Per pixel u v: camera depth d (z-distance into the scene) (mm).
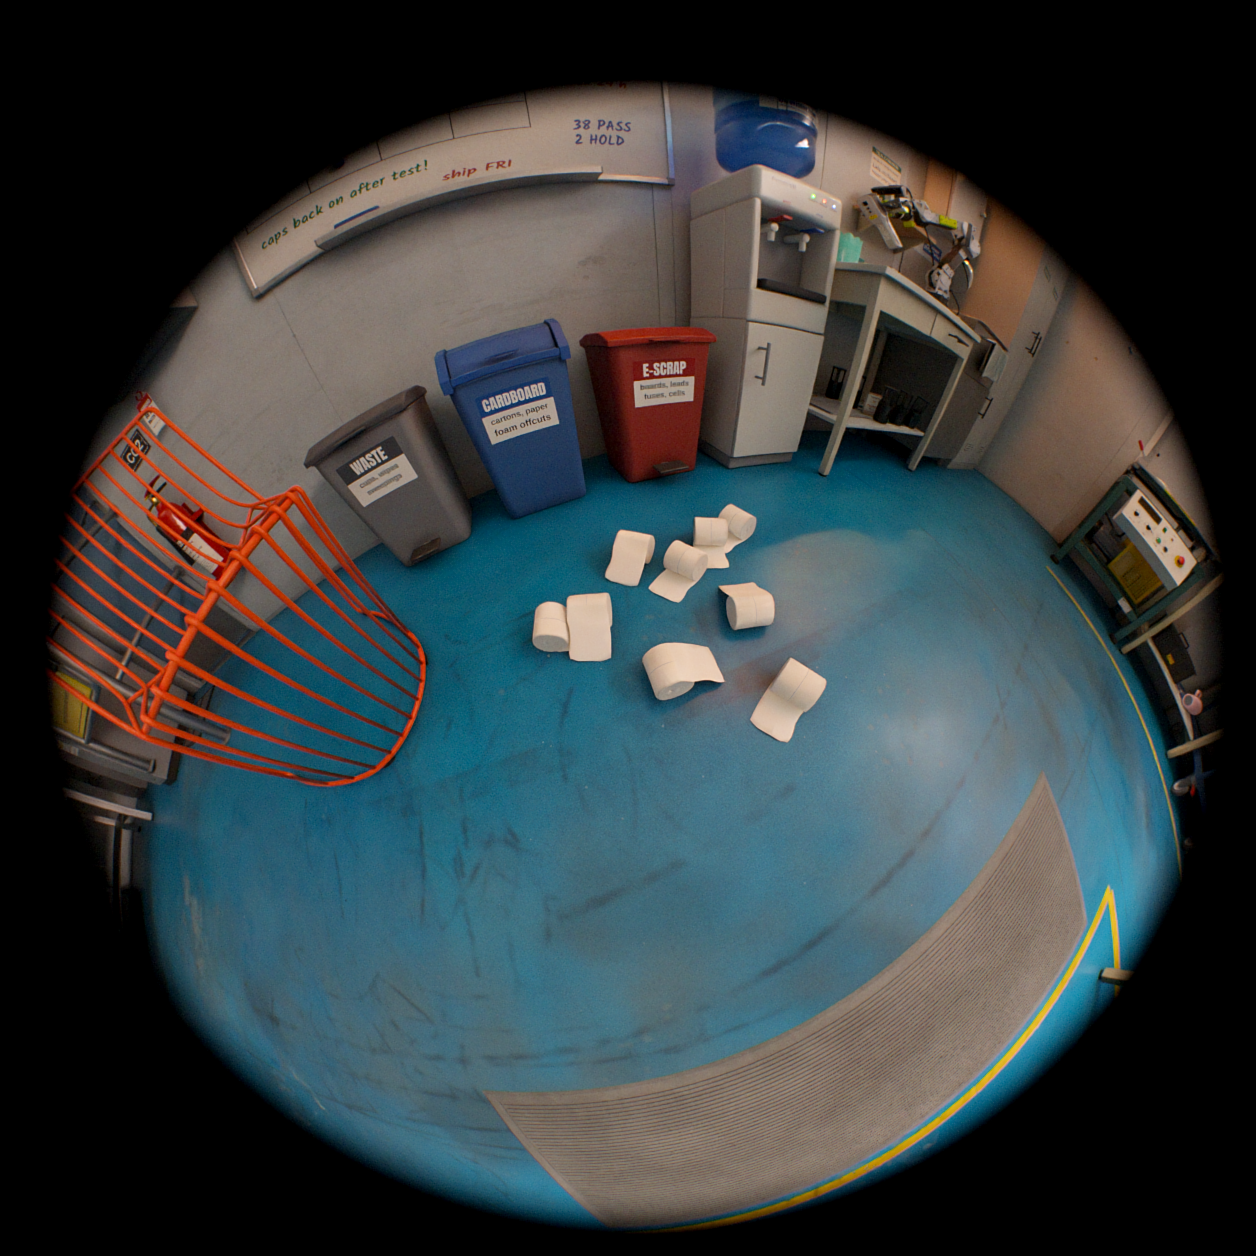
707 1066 177
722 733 460
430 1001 228
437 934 302
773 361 543
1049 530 786
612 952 301
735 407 678
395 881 344
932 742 401
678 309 565
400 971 252
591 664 539
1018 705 392
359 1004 186
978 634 501
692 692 499
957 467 1062
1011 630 495
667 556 595
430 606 655
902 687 463
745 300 389
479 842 390
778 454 869
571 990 267
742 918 315
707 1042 206
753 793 409
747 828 383
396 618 532
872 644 516
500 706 509
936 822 329
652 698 499
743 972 269
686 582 619
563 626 528
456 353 379
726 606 561
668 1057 194
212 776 405
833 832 361
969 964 162
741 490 804
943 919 234
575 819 408
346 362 344
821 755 424
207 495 288
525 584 656
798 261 311
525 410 533
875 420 753
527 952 299
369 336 324
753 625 523
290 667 613
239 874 265
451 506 671
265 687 584
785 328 452
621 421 656
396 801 421
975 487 964
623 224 282
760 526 709
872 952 244
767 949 284
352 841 374
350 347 317
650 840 387
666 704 492
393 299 273
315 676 583
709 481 836
